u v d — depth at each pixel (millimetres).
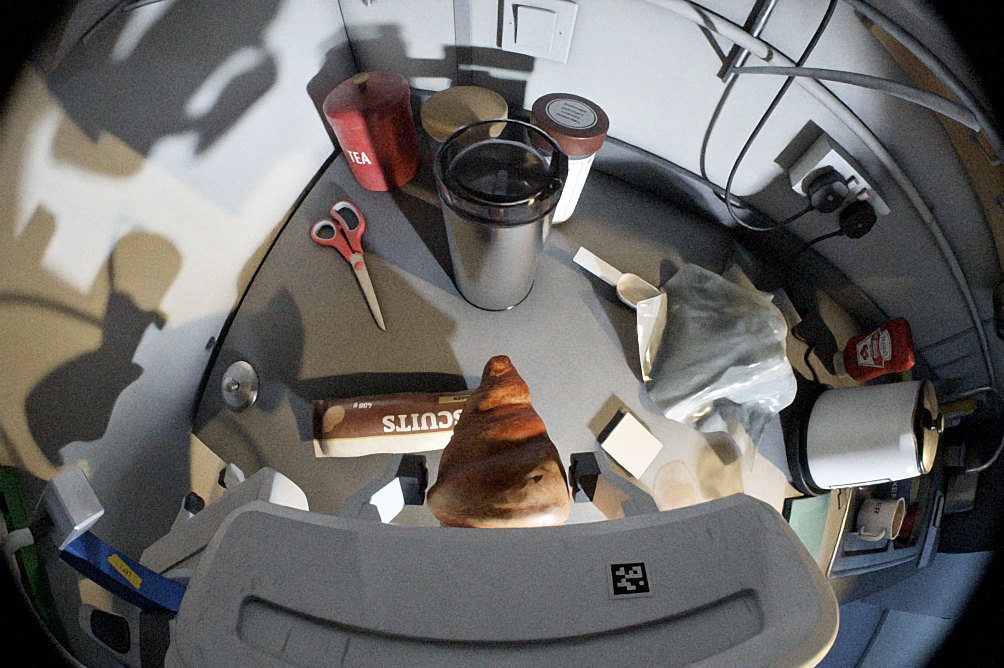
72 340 128
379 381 349
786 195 330
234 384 316
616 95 335
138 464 227
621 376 361
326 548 75
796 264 407
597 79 323
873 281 328
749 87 232
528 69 343
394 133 340
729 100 263
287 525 80
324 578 65
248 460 311
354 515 98
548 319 378
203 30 138
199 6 112
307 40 277
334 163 443
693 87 274
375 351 359
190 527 134
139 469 228
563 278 394
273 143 330
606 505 118
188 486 325
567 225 417
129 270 191
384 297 378
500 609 62
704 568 65
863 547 268
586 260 372
